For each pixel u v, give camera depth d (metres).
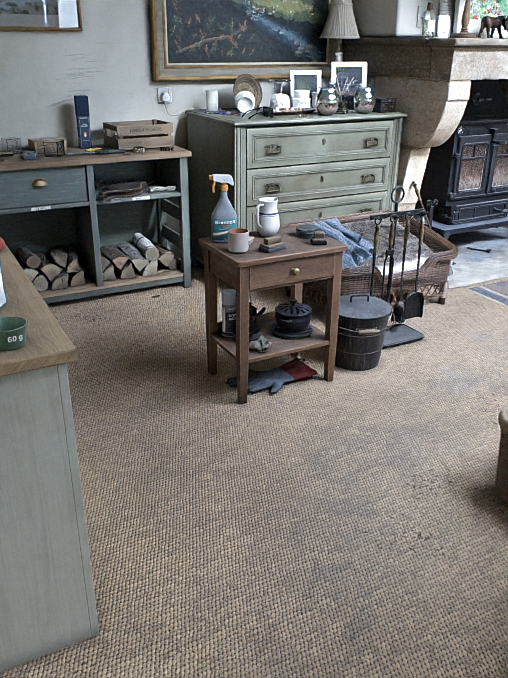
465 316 3.630
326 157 3.818
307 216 3.911
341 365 3.042
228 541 1.994
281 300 3.825
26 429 1.378
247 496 2.190
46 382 1.361
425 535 2.026
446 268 3.664
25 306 1.554
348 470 2.327
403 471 2.325
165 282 3.932
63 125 3.744
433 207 4.334
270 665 1.602
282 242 2.607
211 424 2.595
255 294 3.910
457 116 3.810
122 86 3.818
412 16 3.914
